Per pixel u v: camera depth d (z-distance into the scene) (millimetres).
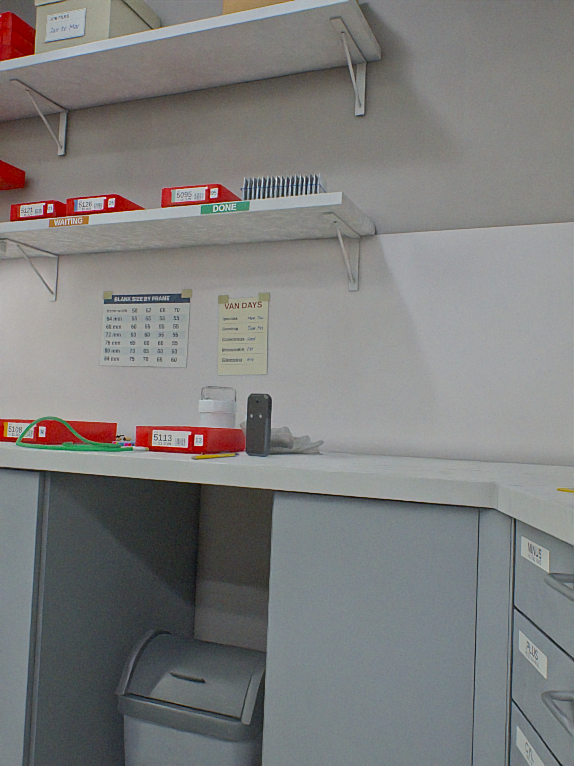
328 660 1136
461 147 1736
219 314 1958
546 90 1666
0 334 2266
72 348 2151
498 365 1662
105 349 2100
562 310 1615
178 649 1503
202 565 1942
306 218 1679
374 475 1105
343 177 1851
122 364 2073
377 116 1825
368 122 1834
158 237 1918
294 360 1865
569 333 1606
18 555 1394
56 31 1931
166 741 1413
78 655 1489
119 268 2101
